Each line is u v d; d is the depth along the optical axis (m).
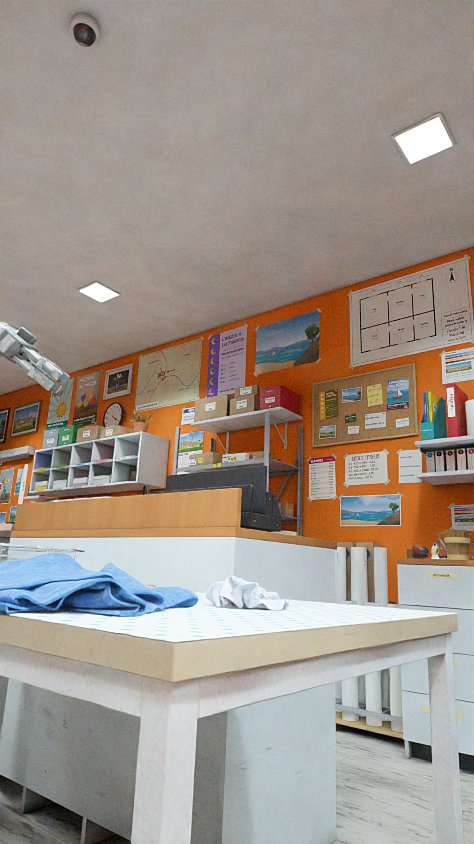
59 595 0.644
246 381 4.390
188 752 0.456
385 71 2.287
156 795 0.435
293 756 1.553
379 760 2.420
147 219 3.332
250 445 4.207
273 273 3.869
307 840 1.555
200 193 3.080
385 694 2.896
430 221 3.231
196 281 4.023
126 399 5.322
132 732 1.535
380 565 3.075
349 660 0.693
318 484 3.746
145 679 0.471
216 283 4.039
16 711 1.888
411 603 2.590
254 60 2.264
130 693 0.479
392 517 3.362
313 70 2.297
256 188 3.019
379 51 2.201
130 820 1.467
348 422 3.701
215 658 0.483
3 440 6.635
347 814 1.856
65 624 0.544
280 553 1.633
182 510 1.625
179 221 3.337
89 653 0.510
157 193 3.096
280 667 0.574
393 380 3.567
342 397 3.780
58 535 1.974
